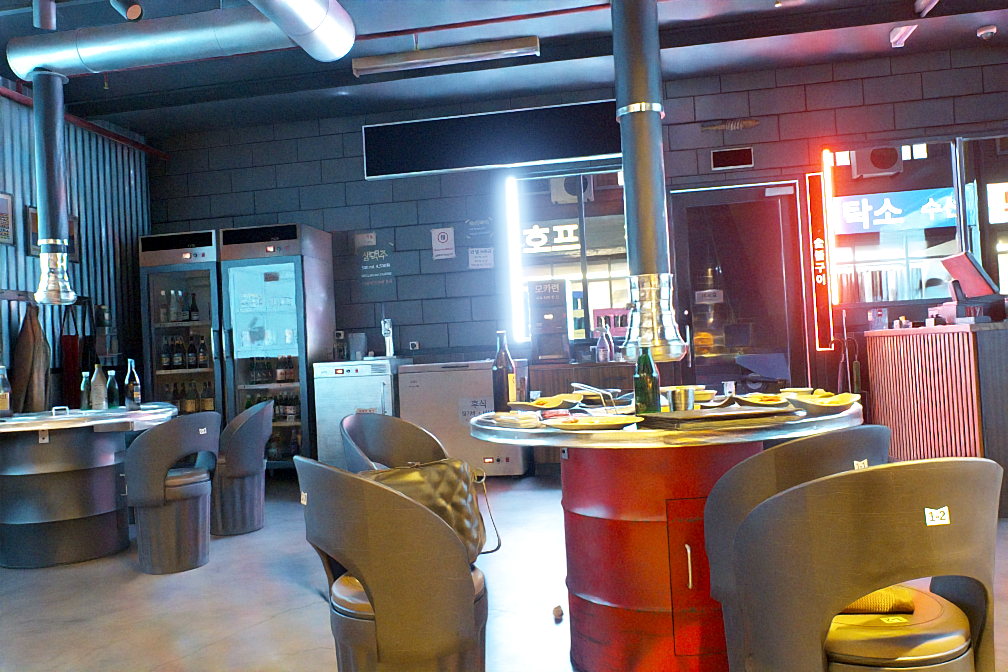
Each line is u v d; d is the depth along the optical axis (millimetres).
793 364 5859
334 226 6392
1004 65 5536
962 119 5579
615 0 2288
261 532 4222
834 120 5729
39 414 4075
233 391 5865
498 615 2676
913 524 1153
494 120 6089
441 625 1526
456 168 6137
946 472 1149
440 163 6159
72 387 5529
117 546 3924
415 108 6275
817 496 1188
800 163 5766
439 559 1518
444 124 6158
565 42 5074
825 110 5741
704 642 1991
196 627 2717
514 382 2510
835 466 1612
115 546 3910
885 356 5074
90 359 5765
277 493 5491
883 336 5089
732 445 2040
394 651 1505
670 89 5938
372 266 6328
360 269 6346
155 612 2911
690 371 5989
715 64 5639
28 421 3464
